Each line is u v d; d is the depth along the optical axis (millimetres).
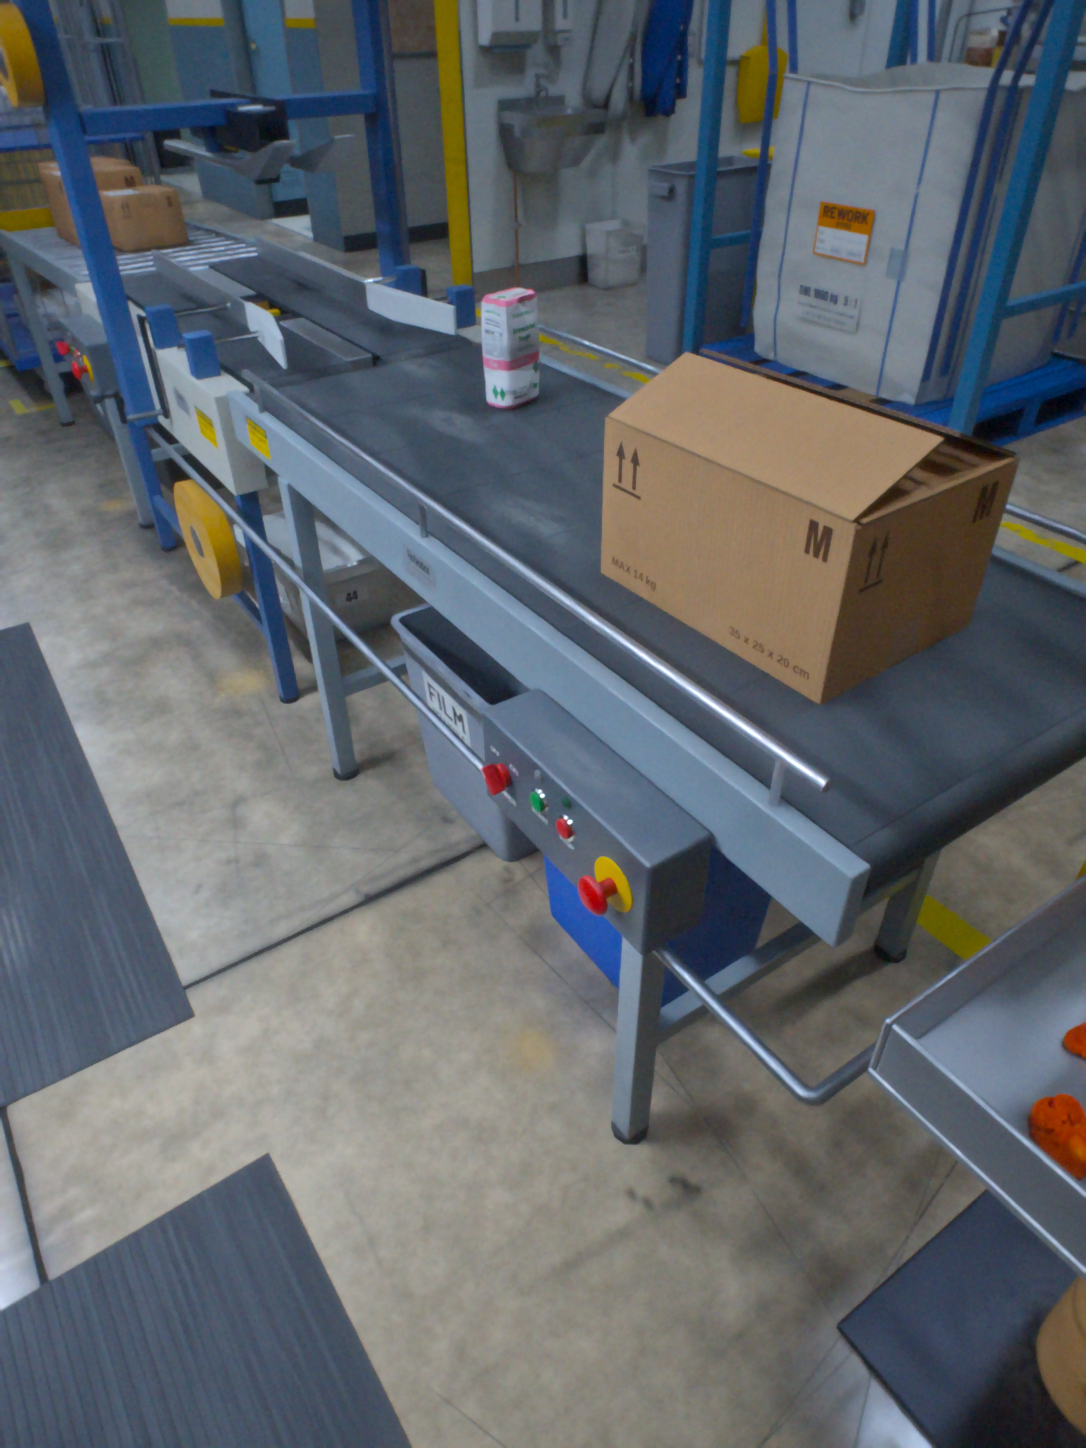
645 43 4884
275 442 1607
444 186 6413
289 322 2137
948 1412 1095
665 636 1059
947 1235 1250
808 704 953
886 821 817
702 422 990
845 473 872
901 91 2960
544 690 1097
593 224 5305
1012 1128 596
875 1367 1133
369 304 2089
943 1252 1234
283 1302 1209
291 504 1638
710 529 988
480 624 1180
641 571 1110
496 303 1547
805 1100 842
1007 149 2924
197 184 8776
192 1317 1196
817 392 1103
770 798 826
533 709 1064
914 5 3567
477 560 1211
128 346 2090
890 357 3327
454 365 1857
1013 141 2916
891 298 3236
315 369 1856
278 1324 1189
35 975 1624
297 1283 1225
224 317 2174
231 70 6738
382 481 1416
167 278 2496
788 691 971
